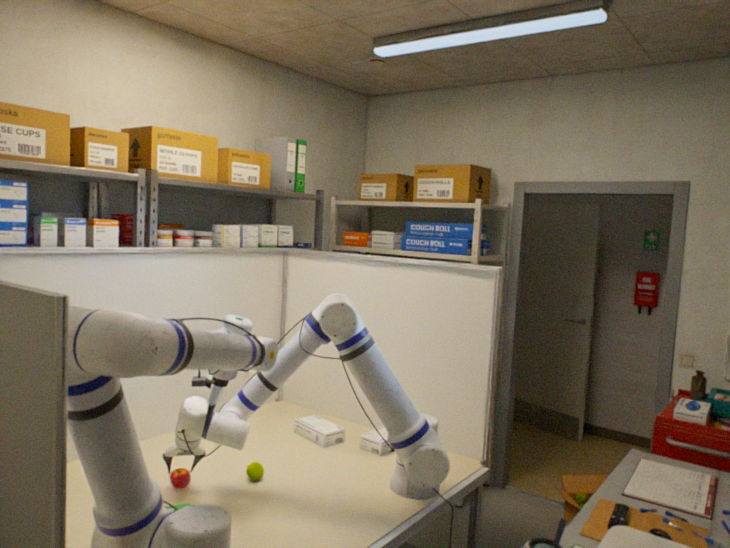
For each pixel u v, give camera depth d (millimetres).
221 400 3020
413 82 4107
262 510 2076
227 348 1489
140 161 2783
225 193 3399
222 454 2550
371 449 2656
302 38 3256
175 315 2746
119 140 2576
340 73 3967
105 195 2916
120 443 1317
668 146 3378
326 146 4299
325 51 3479
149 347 1160
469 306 2639
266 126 3809
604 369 5191
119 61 2970
